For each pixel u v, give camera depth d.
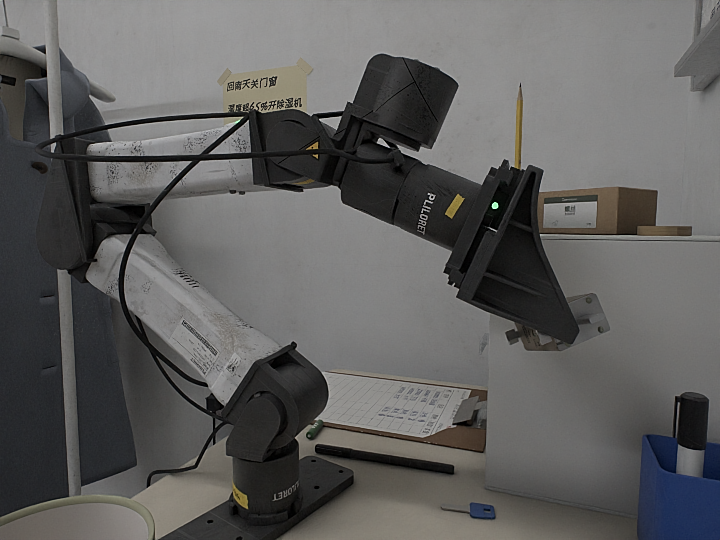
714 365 0.419
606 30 0.778
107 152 0.447
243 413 0.409
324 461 0.541
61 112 0.801
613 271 0.442
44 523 0.264
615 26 0.773
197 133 0.423
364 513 0.460
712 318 0.417
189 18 1.075
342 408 0.719
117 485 1.282
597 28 0.783
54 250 0.458
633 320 0.439
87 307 0.948
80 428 0.944
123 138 1.175
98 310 0.968
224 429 1.134
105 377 0.978
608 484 0.459
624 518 0.454
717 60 0.516
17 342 0.834
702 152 0.663
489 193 0.334
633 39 0.766
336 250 0.988
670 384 0.433
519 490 0.490
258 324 1.074
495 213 0.369
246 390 0.415
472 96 0.864
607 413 0.454
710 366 0.420
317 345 1.023
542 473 0.480
